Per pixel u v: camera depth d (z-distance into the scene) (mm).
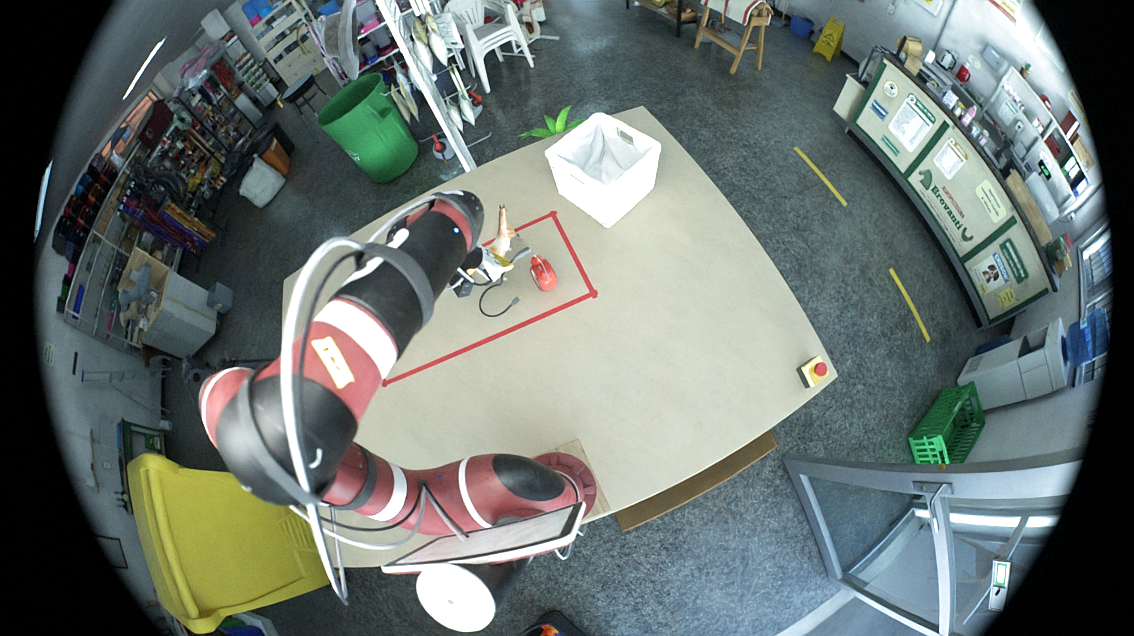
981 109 1061
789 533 1117
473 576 212
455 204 419
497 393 885
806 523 1117
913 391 1238
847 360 1426
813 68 2539
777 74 2489
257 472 126
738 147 2110
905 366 1315
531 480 468
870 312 1500
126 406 1124
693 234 1007
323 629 959
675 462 751
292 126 3535
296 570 885
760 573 1052
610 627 1043
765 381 797
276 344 1952
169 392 1944
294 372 181
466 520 424
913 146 1439
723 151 2106
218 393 161
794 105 2274
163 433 1520
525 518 400
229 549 579
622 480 751
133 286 1218
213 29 2194
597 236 1045
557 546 255
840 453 1231
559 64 2804
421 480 442
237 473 121
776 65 2563
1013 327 997
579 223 1074
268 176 2563
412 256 317
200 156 2334
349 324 233
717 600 1030
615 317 932
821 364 714
